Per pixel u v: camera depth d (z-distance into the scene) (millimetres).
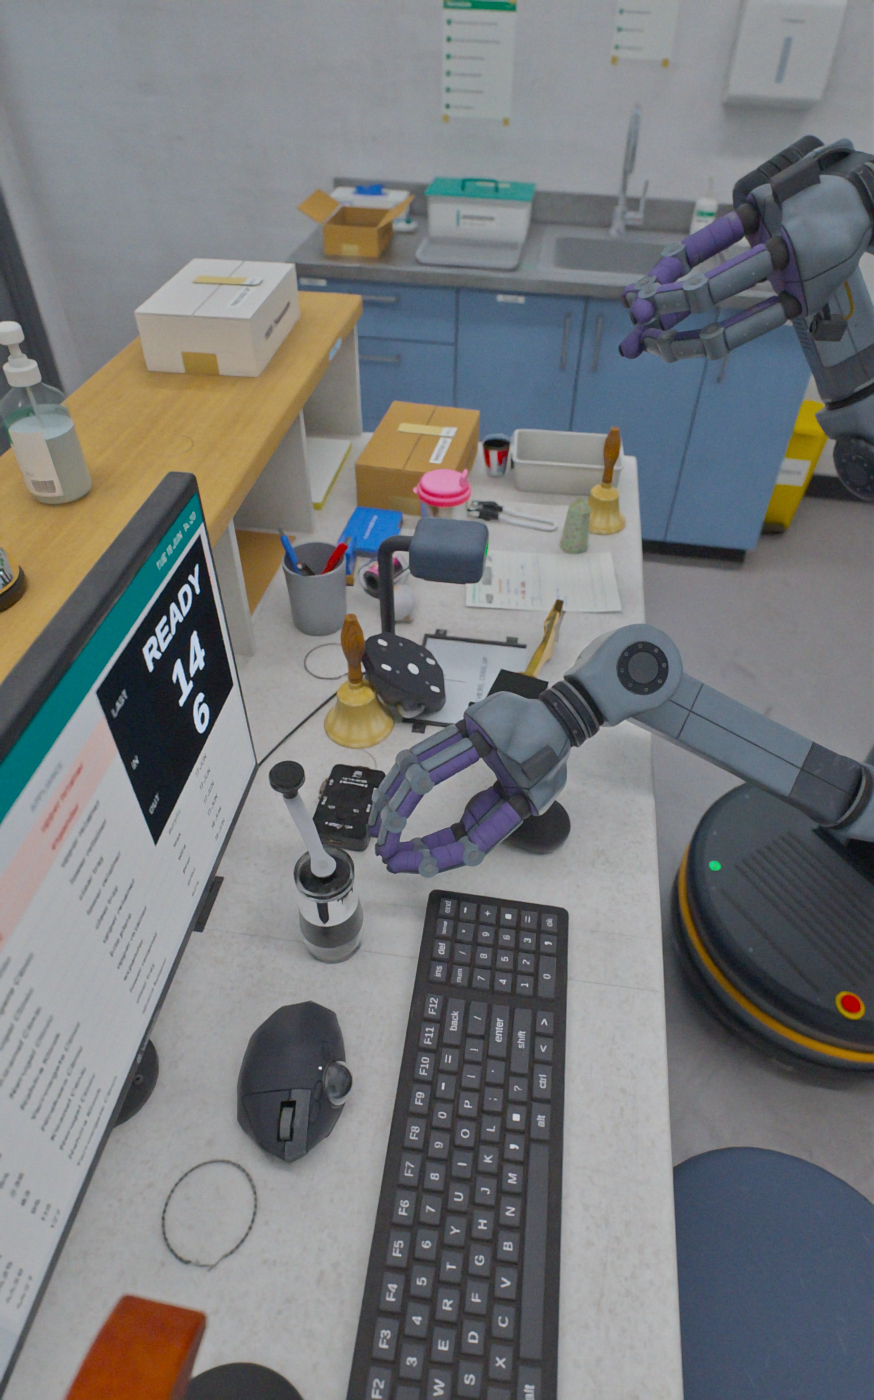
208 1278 566
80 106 2557
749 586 2707
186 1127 636
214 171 2637
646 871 821
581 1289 567
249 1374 524
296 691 995
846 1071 1461
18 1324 447
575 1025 704
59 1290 558
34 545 790
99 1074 512
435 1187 590
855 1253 863
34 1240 455
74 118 2583
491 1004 699
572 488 1338
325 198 2353
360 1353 523
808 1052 1462
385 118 2472
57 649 422
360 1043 688
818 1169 931
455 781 899
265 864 815
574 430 2482
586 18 2243
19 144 2656
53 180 2719
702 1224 880
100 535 805
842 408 1057
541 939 741
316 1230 588
